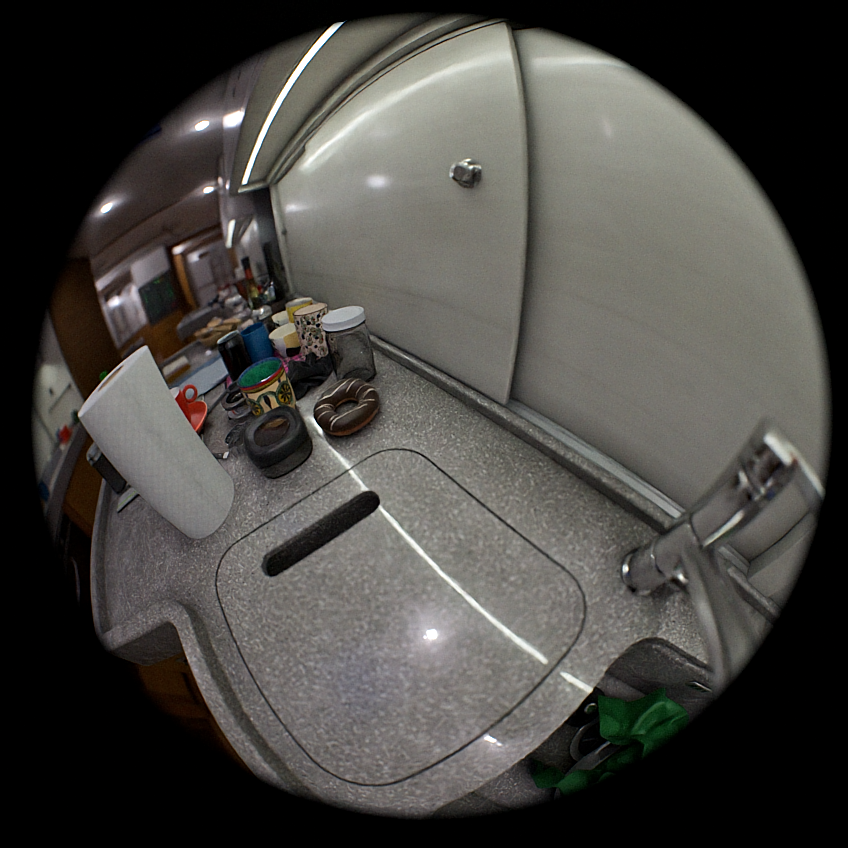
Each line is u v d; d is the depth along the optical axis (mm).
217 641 141
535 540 245
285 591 206
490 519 269
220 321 756
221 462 337
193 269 3987
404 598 210
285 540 252
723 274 93
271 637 164
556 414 328
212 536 241
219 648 135
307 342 518
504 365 331
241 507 280
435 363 447
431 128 188
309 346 524
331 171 363
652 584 155
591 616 171
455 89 128
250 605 186
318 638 173
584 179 145
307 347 526
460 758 79
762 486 59
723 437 146
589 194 153
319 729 95
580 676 127
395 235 351
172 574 184
